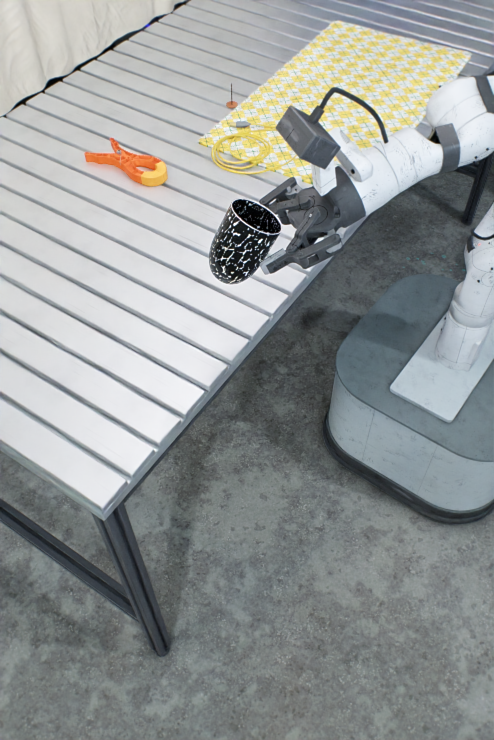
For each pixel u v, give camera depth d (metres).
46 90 1.424
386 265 2.145
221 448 1.721
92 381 0.937
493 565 1.524
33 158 1.270
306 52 1.513
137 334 0.991
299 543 1.559
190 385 0.932
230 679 1.376
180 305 1.044
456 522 1.568
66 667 1.392
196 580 1.506
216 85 1.437
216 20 1.622
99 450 0.867
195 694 1.359
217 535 1.573
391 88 1.414
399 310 1.614
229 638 1.427
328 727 1.320
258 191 1.203
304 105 1.374
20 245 1.116
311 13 1.643
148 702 1.350
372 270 2.131
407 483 1.559
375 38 1.552
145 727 1.322
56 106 1.384
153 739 1.308
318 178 0.818
